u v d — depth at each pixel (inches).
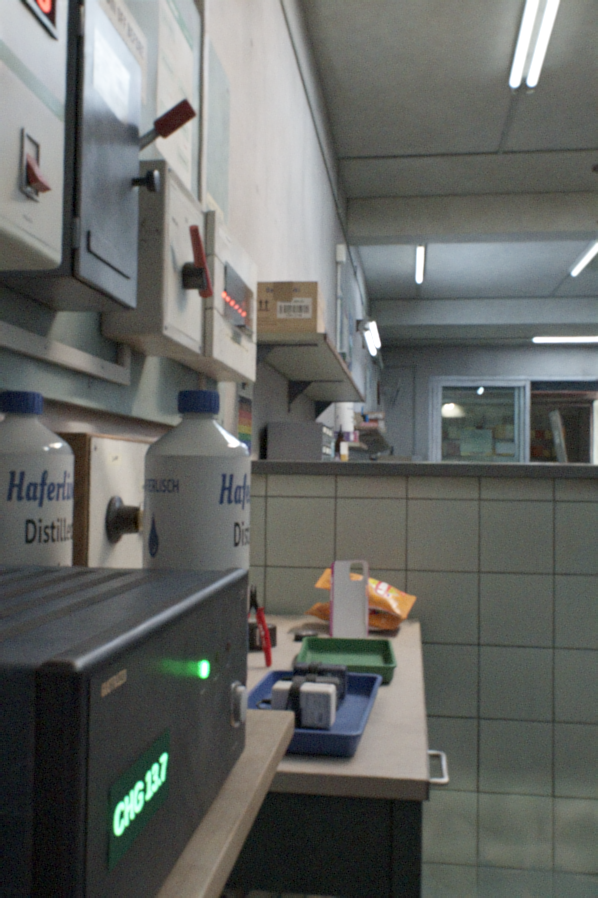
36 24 24.16
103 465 40.42
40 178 23.43
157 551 24.11
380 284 311.32
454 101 158.92
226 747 19.49
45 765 10.77
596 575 69.65
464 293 324.62
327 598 72.41
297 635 59.99
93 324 42.49
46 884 10.72
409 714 42.06
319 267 153.01
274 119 102.05
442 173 196.68
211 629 17.91
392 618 64.42
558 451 396.69
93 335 42.51
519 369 449.23
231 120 77.97
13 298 33.94
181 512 23.86
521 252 264.56
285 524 73.10
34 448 37.75
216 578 19.69
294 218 120.09
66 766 10.75
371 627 63.34
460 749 70.52
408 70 147.04
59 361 37.29
